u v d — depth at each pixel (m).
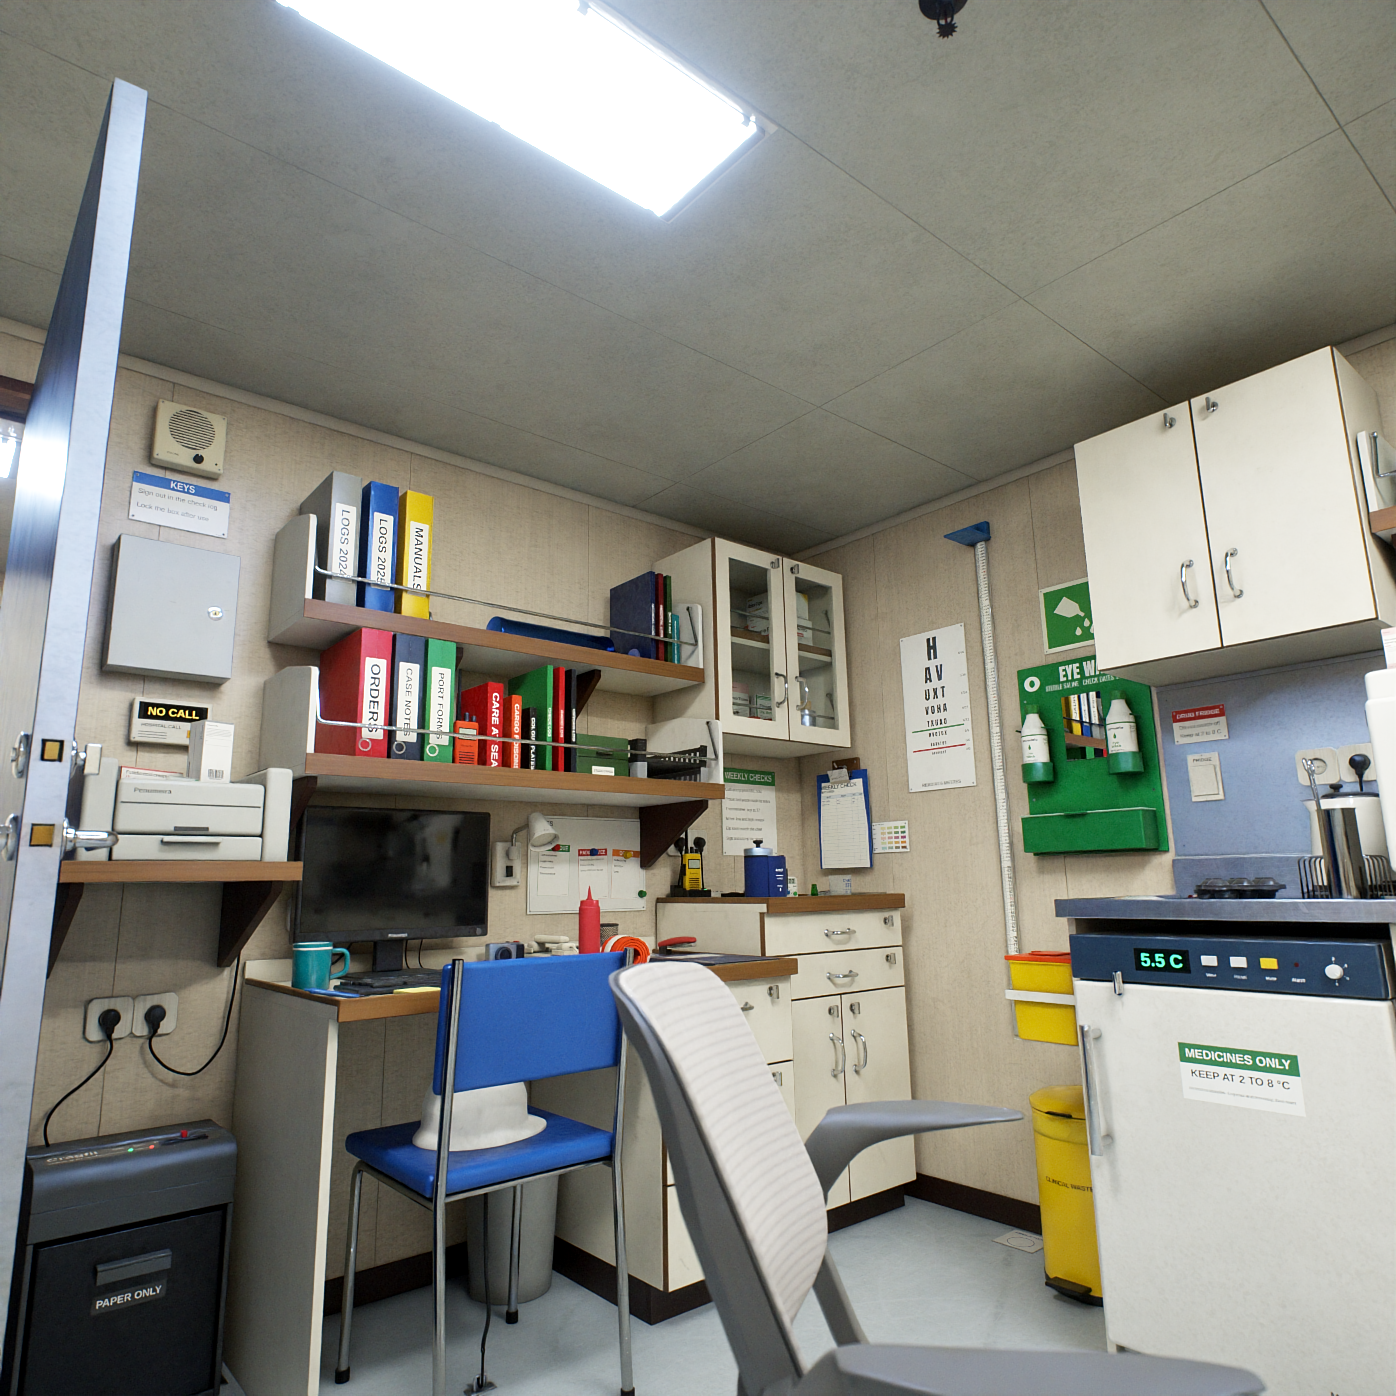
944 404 2.465
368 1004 1.678
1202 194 1.721
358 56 1.407
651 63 1.409
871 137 1.577
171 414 2.176
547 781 2.304
